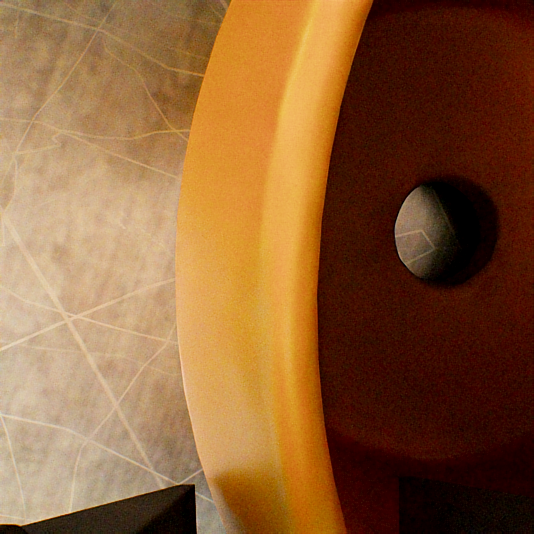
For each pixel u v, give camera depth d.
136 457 0.239
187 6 0.237
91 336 0.236
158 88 0.237
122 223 0.236
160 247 0.238
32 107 0.231
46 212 0.232
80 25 0.232
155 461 0.240
